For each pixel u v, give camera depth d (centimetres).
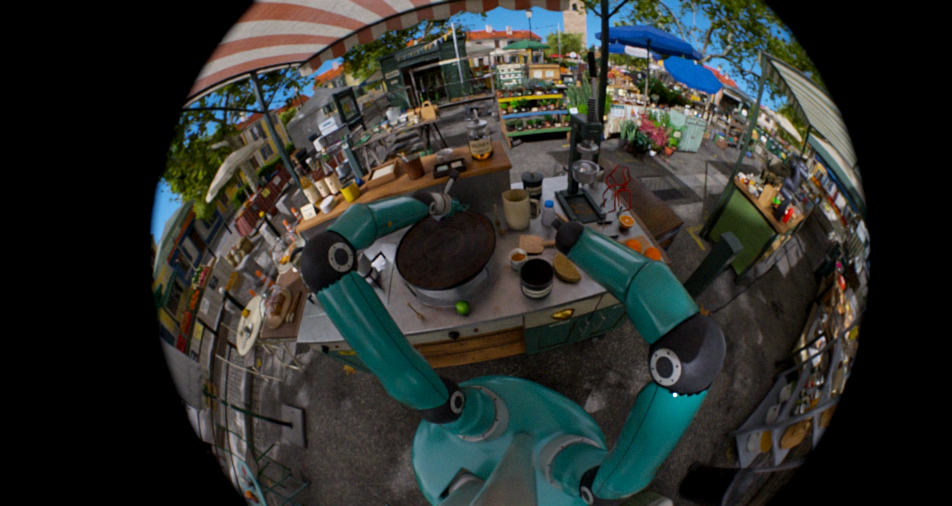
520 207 85.2
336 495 60.9
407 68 691.5
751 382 89.8
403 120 312.3
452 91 674.6
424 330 69.5
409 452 102.7
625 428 20.3
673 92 317.6
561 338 113.3
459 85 661.9
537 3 73.8
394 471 90.9
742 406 80.8
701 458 69.2
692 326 15.7
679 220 156.9
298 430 90.0
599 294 73.8
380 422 115.5
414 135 477.5
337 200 87.8
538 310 72.4
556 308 77.3
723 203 158.0
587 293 73.3
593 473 25.3
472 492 30.0
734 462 49.6
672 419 14.5
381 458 96.3
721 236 80.2
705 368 13.0
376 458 95.6
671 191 254.8
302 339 66.2
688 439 84.5
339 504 54.8
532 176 101.8
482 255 75.2
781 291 128.9
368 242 29.9
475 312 72.6
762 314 123.8
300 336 67.1
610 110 305.2
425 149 329.4
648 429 16.3
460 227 85.1
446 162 87.5
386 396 129.4
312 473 67.7
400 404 126.1
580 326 101.6
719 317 138.0
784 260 152.7
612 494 17.7
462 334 79.6
